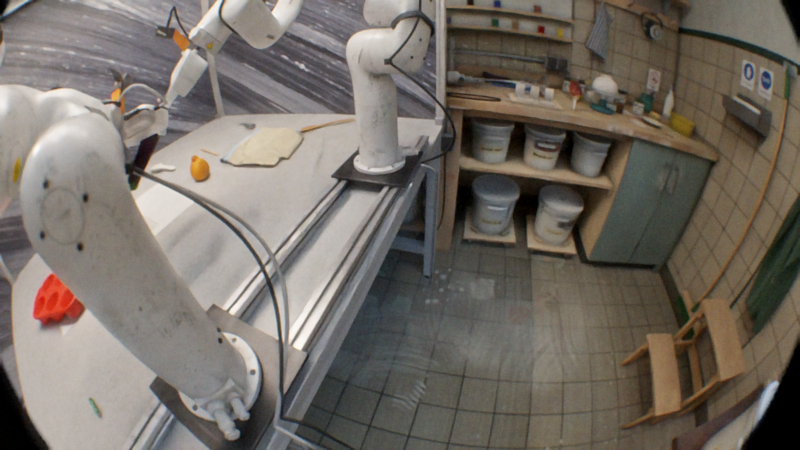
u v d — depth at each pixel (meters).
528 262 1.504
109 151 0.105
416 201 1.671
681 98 1.044
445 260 1.575
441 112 1.017
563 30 1.234
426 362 1.053
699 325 0.651
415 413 0.853
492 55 1.516
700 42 0.707
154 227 0.538
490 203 1.484
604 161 1.267
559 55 1.371
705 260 0.767
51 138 0.059
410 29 0.454
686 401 0.362
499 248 1.626
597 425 0.626
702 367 0.503
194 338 0.172
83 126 0.086
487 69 1.553
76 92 0.167
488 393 0.894
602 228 1.218
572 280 1.340
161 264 0.155
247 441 0.176
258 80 1.222
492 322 1.197
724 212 0.657
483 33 1.460
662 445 0.358
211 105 1.328
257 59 1.160
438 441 0.741
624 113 1.108
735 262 0.511
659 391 0.487
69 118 0.083
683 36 0.866
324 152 0.849
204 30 0.384
